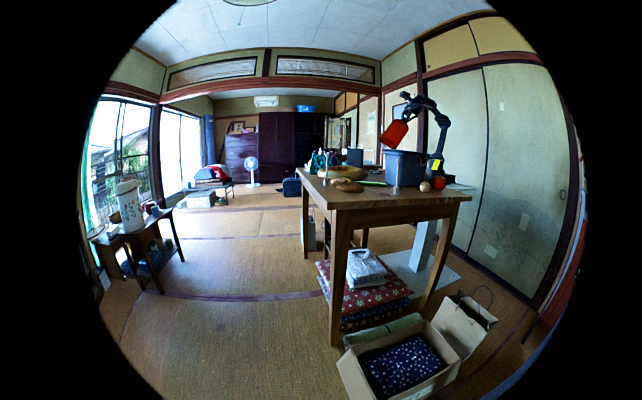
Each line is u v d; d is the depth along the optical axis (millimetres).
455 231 1542
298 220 2235
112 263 612
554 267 458
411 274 1218
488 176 1117
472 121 1203
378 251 1576
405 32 1411
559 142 395
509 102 756
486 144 1113
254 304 923
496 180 1044
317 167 920
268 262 1359
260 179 4472
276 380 496
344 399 429
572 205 333
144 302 635
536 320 392
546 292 473
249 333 719
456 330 507
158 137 1823
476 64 904
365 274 871
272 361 588
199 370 420
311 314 900
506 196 961
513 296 769
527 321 494
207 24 944
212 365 477
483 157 1168
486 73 856
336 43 1908
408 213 573
